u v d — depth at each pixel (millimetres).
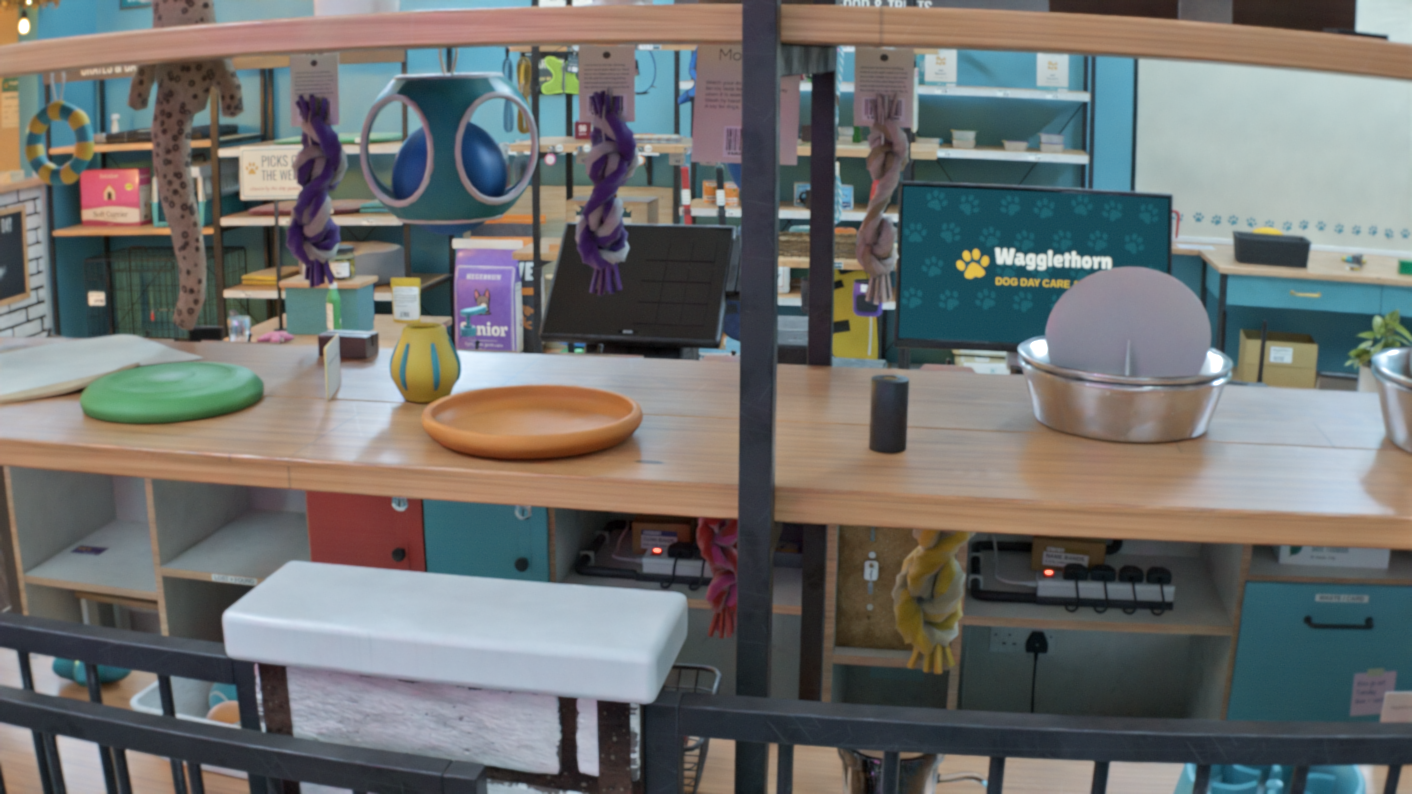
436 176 1510
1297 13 1217
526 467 1164
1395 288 5885
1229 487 1109
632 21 1051
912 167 5340
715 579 1649
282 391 1417
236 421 1301
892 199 6973
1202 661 2908
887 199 1515
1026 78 6719
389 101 1529
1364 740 932
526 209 7273
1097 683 3141
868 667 3228
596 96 1531
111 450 1217
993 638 3113
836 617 2788
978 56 6736
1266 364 6204
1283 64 971
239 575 2971
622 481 1136
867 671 3231
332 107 1608
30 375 1473
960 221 2797
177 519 3073
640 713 1014
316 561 2904
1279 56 970
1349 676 2571
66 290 7476
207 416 1307
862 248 1531
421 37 1082
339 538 2881
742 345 1067
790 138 1499
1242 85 6579
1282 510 1049
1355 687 2573
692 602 2793
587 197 5510
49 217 7160
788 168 7029
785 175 7040
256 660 1041
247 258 7653
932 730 987
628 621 1036
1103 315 1268
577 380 1466
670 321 2838
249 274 7147
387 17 1082
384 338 5248
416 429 1277
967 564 2974
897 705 3237
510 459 1186
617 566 2965
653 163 7142
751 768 1145
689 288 2871
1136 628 2647
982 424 1301
